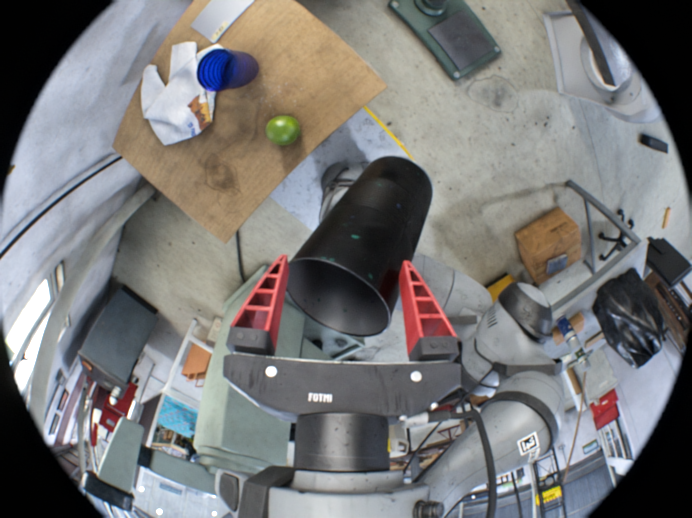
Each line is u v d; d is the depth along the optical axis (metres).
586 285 0.932
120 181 1.058
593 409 2.133
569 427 5.022
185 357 2.718
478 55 0.879
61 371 1.215
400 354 2.464
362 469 0.092
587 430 4.442
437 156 1.301
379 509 0.067
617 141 1.023
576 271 1.793
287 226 1.593
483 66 0.958
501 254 1.698
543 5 0.613
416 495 0.077
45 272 0.643
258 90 0.455
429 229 1.591
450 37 0.841
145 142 0.499
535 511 3.429
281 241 1.662
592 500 2.332
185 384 3.300
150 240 1.650
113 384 1.543
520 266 1.765
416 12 0.784
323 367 0.135
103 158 0.738
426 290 0.184
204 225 0.663
